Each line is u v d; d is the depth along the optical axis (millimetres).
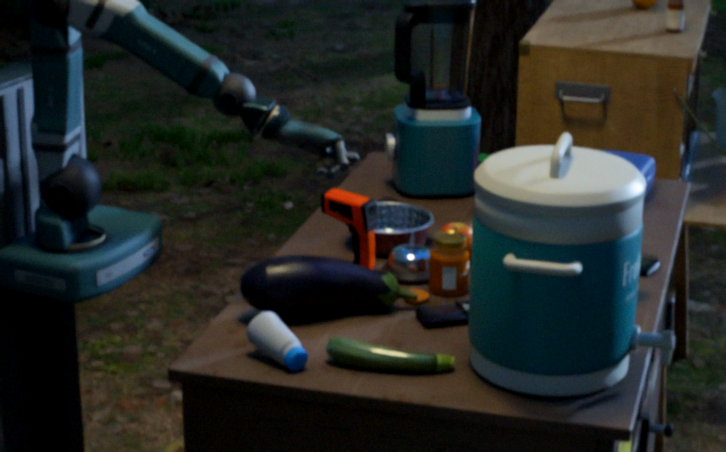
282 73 7716
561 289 2248
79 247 2691
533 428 2263
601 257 2241
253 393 2398
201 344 2497
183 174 6011
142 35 2554
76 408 3023
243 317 2605
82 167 2674
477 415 2282
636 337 2361
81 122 2871
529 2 5664
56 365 2934
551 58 3502
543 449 2289
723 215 3576
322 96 7294
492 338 2328
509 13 5659
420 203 3182
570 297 2252
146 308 4816
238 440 2436
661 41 3555
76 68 2628
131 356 4466
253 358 2448
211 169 6022
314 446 2400
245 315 2613
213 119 6896
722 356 4500
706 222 3528
